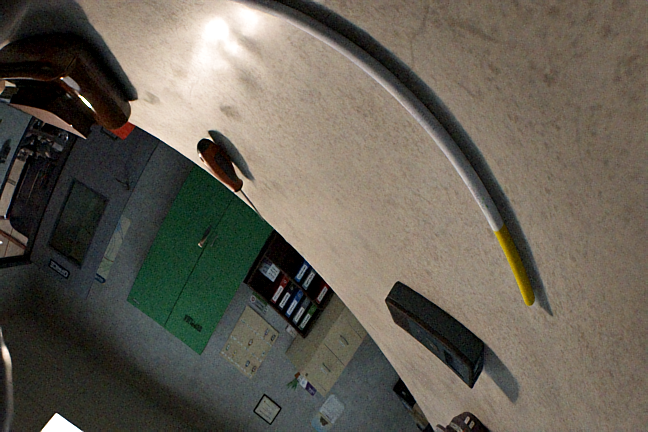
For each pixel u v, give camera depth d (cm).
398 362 42.5
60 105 15.0
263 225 224.8
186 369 330.5
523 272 5.3
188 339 269.6
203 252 234.8
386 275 21.6
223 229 226.2
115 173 206.6
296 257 275.4
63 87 12.9
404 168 9.0
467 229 8.1
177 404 349.4
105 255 269.1
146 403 330.7
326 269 36.3
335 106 8.8
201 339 270.0
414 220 11.8
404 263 17.0
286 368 332.9
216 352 322.8
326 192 18.0
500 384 14.2
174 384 338.0
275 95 11.0
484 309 11.1
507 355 11.1
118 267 276.3
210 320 262.3
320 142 12.7
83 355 308.2
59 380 248.8
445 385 28.0
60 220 246.3
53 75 10.0
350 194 15.5
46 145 467.7
